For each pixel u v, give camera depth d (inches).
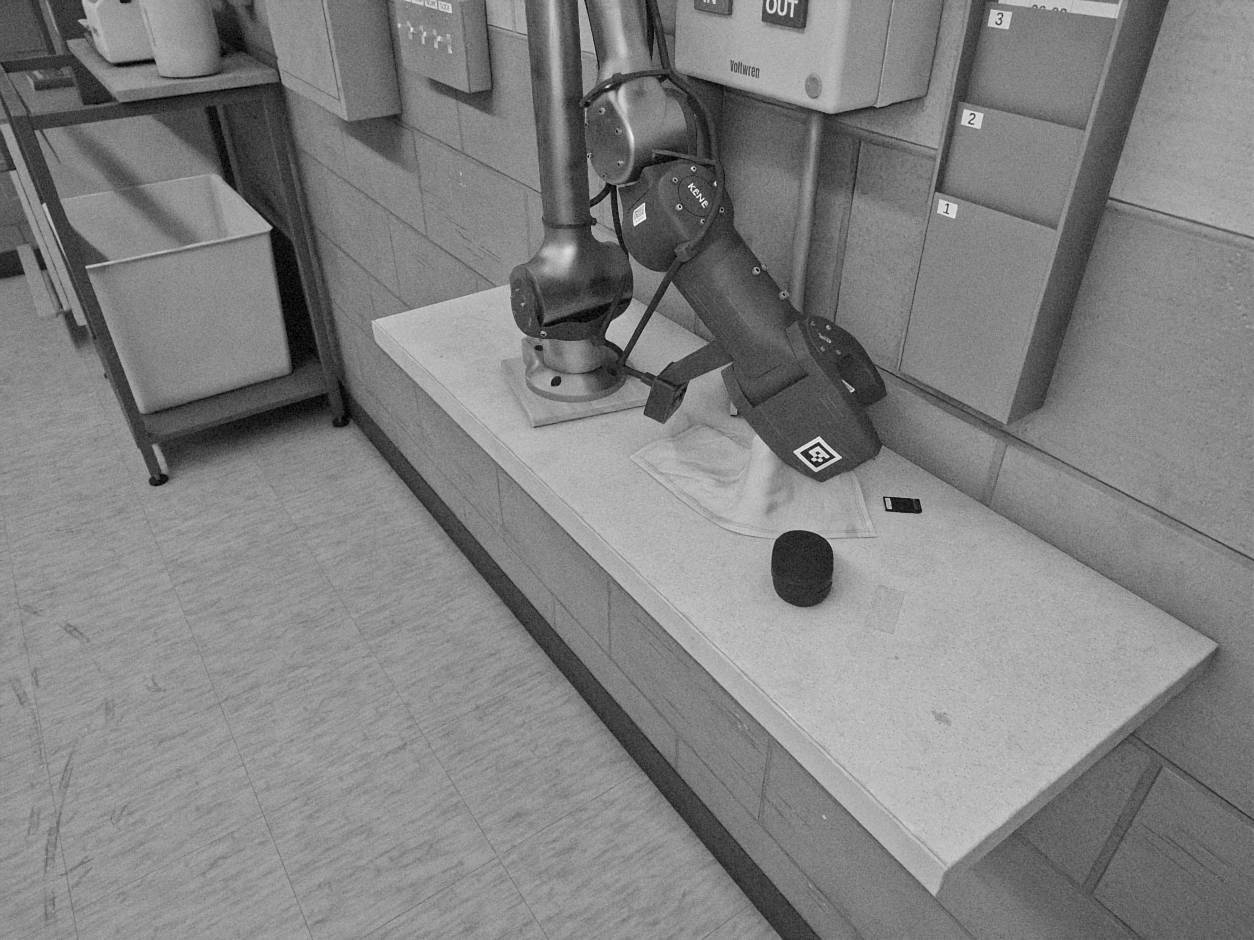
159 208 106.34
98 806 62.30
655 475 31.60
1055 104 22.45
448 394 36.63
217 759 65.43
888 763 21.68
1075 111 22.09
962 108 24.32
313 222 90.10
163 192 105.86
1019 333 24.85
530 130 47.35
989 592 26.60
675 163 27.32
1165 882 29.12
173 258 88.24
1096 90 21.51
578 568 62.07
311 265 92.24
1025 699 23.27
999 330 25.36
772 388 27.87
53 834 60.55
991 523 29.30
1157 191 22.26
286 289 111.40
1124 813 29.58
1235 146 20.53
